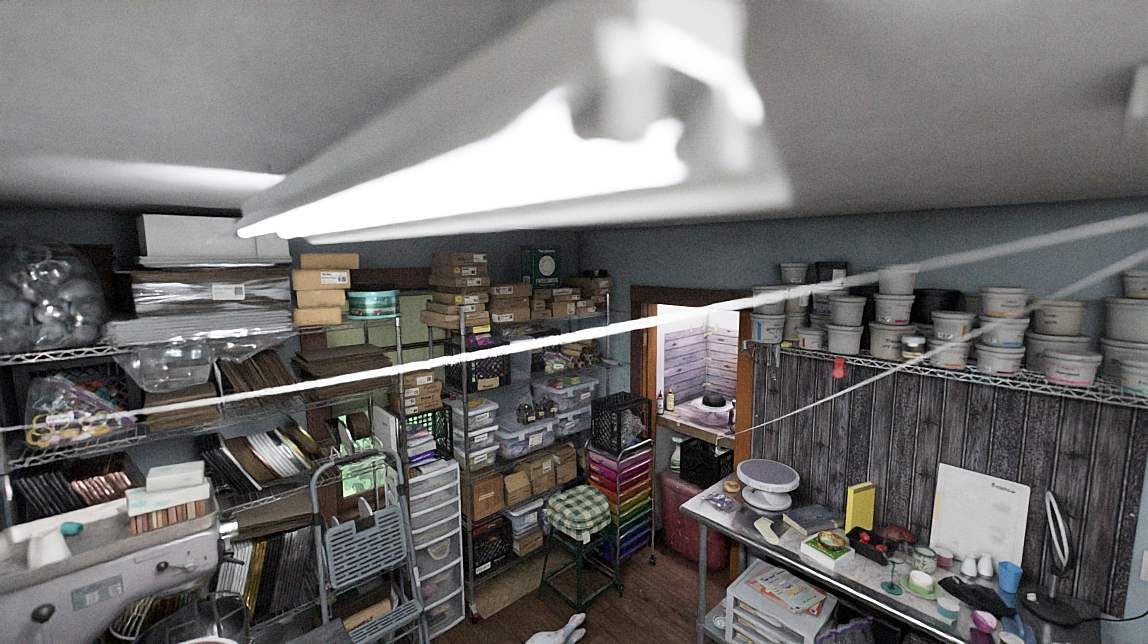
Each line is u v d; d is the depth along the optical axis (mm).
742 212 2171
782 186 285
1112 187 1404
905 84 543
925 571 1927
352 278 2631
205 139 779
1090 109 641
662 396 3649
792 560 2047
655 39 196
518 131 159
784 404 2634
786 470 2546
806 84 541
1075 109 640
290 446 2085
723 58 228
